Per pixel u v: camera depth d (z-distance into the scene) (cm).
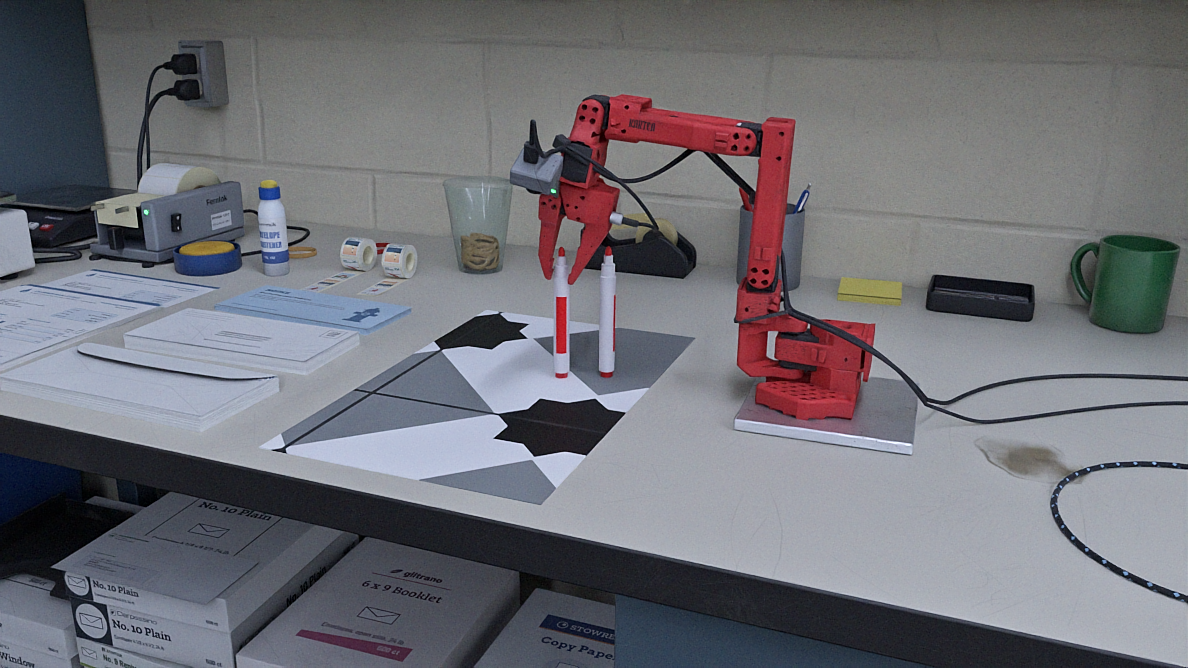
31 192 164.4
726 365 105.4
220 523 143.5
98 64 173.6
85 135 172.7
